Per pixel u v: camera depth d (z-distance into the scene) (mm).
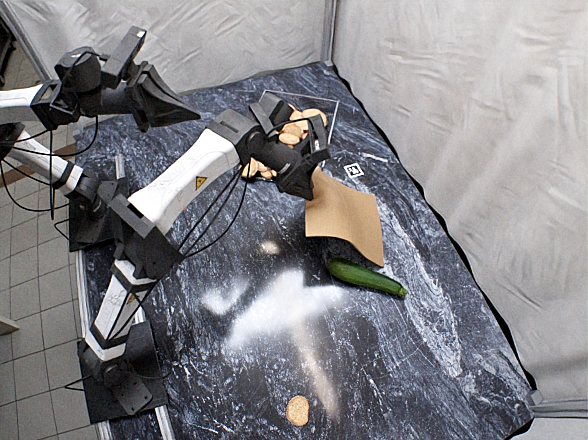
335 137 1054
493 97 587
